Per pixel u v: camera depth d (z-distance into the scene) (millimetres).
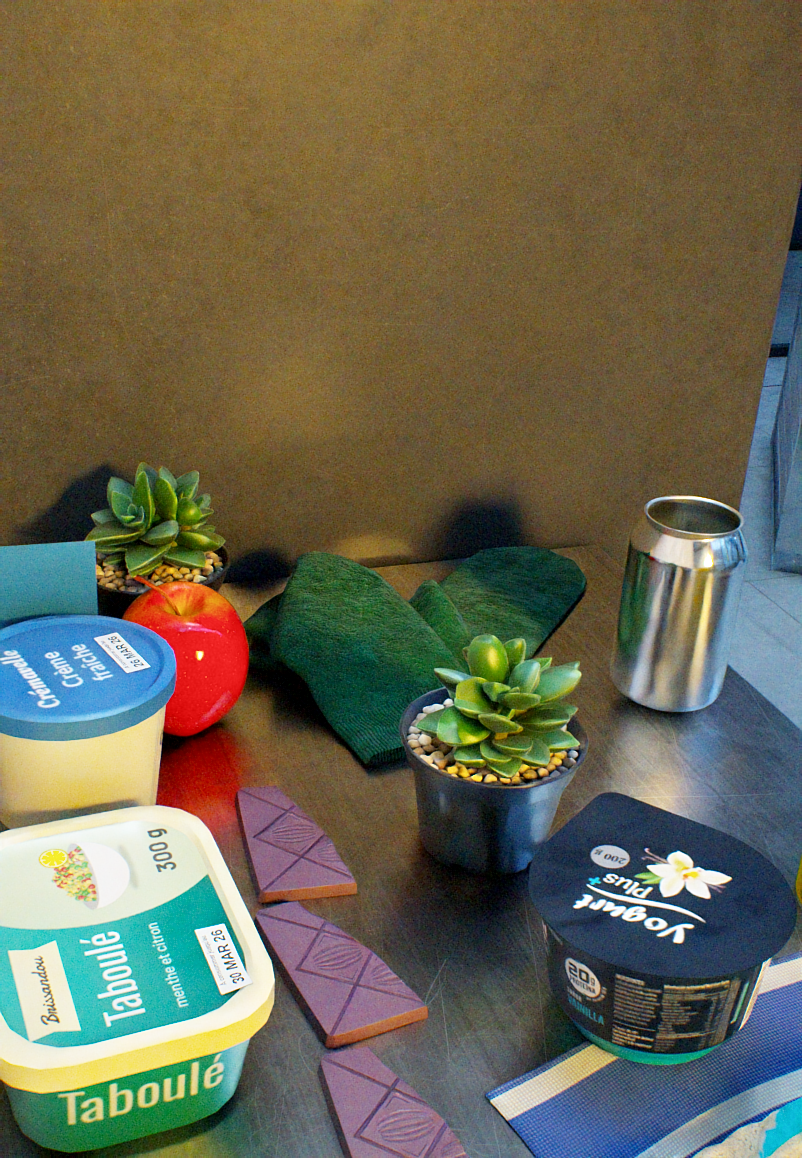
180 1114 495
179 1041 467
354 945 587
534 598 886
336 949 583
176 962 500
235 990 489
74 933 510
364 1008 553
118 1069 461
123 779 597
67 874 540
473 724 618
